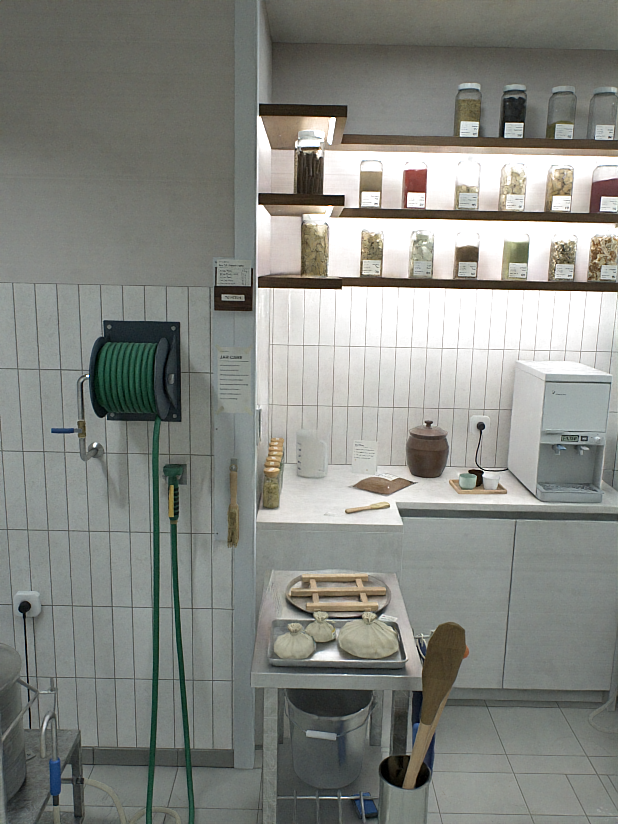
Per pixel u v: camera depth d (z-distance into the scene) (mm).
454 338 3151
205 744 2544
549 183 2859
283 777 2199
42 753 1729
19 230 2190
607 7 2456
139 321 2239
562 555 2801
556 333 3146
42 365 2273
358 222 3053
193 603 2436
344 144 2736
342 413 3220
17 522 2379
